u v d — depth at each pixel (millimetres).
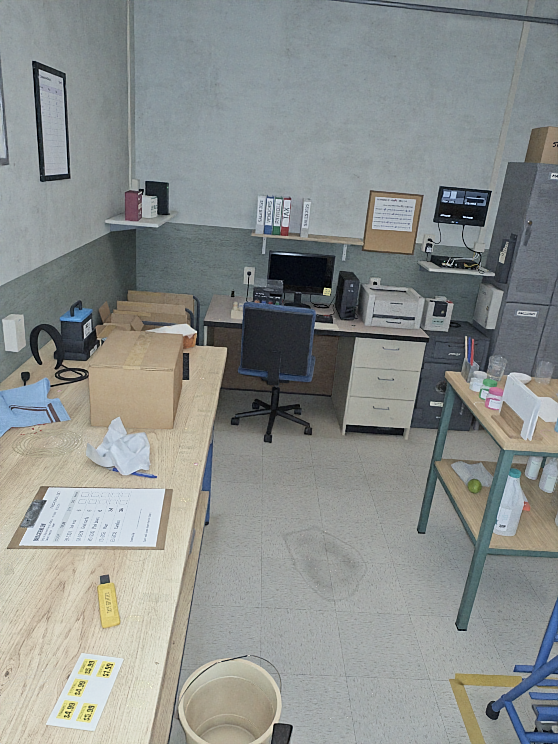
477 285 4045
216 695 1716
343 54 3487
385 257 3955
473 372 2393
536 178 3349
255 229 3864
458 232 3904
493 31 3460
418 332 3536
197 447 1607
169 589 1081
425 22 3434
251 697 1709
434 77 3546
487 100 3601
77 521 1244
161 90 3536
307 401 4213
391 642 2142
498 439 1954
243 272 3971
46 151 2154
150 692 874
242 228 3859
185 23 3406
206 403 1892
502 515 2108
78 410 1762
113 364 1615
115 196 3245
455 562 2615
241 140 3654
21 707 833
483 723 1858
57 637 955
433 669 2043
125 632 977
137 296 3612
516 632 2243
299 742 1744
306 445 3563
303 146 3676
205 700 1697
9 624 972
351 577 2460
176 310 3324
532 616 2333
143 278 3970
